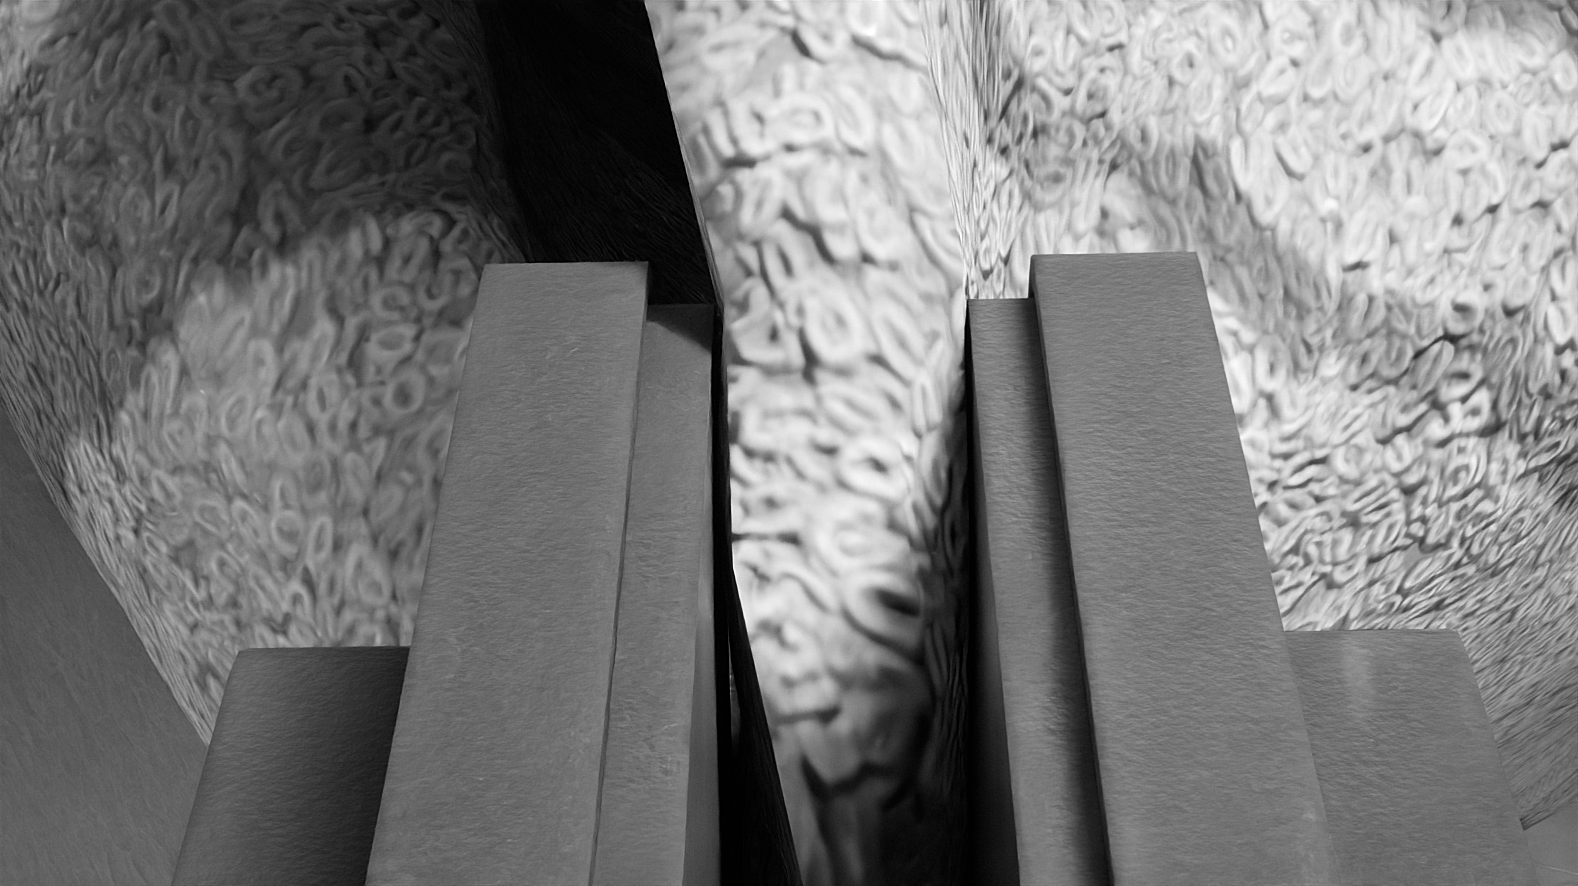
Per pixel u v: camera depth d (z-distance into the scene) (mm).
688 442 105
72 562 221
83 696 216
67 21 152
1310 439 136
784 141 110
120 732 220
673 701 93
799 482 108
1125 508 99
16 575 213
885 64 111
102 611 223
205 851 99
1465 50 141
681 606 97
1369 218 137
